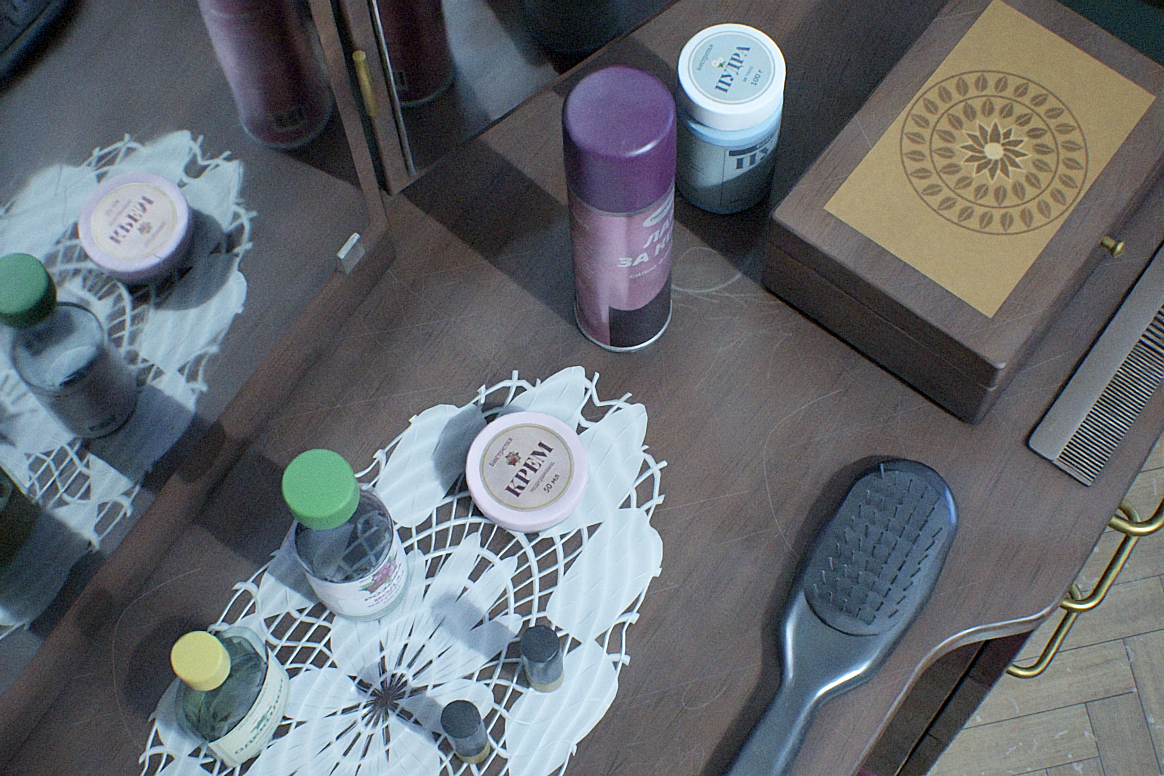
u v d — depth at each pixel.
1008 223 0.940
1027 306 0.924
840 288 0.960
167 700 0.950
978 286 0.928
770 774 0.910
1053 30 0.982
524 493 0.958
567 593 0.964
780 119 0.980
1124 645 1.676
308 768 0.935
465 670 0.951
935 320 0.922
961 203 0.945
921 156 0.956
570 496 0.956
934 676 1.165
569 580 0.967
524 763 0.933
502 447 0.968
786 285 0.998
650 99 0.829
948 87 0.970
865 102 0.969
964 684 1.149
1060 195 0.945
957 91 0.969
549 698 0.945
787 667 0.932
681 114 0.970
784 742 0.916
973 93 0.968
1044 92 0.968
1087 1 1.445
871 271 0.933
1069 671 1.670
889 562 0.943
